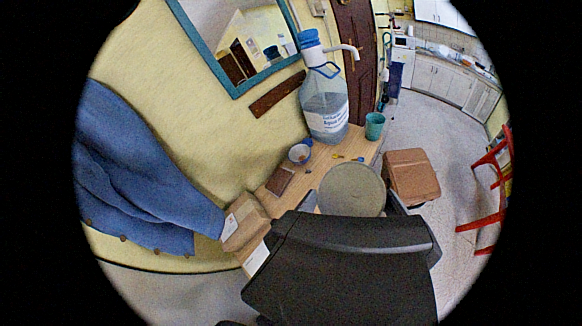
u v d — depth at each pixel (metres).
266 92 0.337
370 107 1.278
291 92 0.402
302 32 0.197
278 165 0.534
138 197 0.101
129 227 0.067
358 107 0.965
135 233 0.074
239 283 0.561
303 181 0.423
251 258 0.307
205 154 0.287
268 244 0.068
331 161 0.428
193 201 0.247
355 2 0.310
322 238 0.050
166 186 0.185
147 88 0.111
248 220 0.331
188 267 0.345
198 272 0.412
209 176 0.321
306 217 0.069
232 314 0.264
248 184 0.454
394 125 1.232
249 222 0.326
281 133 0.461
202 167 0.294
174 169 0.203
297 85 0.389
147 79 0.101
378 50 0.844
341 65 0.525
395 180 0.553
